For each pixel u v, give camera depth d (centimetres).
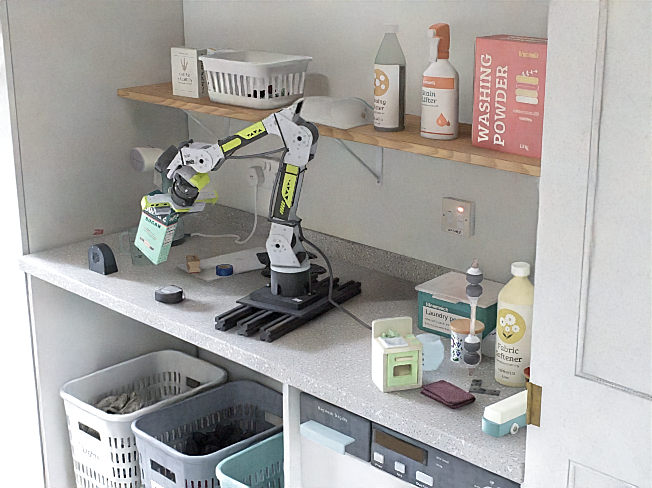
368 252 287.6
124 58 313.1
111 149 316.3
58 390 318.1
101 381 325.0
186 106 289.1
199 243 312.2
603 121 161.2
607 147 161.7
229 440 298.3
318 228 302.3
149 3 315.3
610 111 160.0
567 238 169.3
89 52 304.5
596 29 157.9
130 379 332.8
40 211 303.8
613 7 156.1
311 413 231.4
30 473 328.9
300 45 291.9
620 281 165.0
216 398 312.3
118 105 314.9
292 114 241.5
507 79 220.5
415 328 247.3
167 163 253.8
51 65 296.9
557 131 166.4
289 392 231.9
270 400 311.8
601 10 156.7
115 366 328.0
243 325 242.3
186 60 293.2
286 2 292.2
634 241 161.8
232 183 325.4
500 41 219.9
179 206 261.1
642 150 157.7
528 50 215.1
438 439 199.0
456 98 235.7
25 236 302.3
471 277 214.4
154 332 339.3
